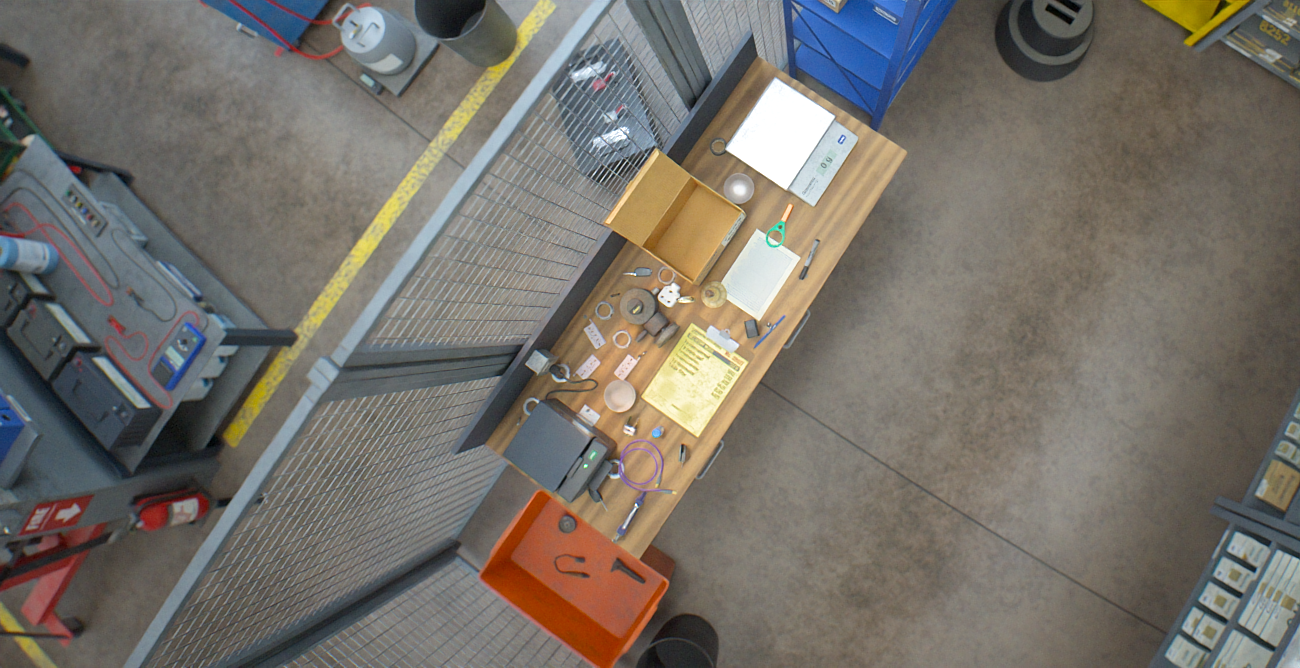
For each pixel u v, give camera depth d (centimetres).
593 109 370.8
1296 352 365.4
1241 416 356.9
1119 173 391.2
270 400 353.2
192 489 317.0
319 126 393.4
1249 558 302.2
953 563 338.5
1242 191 388.7
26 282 295.7
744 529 342.4
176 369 295.2
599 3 182.2
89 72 399.3
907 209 385.6
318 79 400.6
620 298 286.7
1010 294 374.2
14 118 372.4
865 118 398.4
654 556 326.8
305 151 389.5
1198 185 389.5
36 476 245.1
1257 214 385.3
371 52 368.6
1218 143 395.7
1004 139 395.9
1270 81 405.3
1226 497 345.9
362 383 168.2
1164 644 307.2
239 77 400.2
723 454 352.1
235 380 340.8
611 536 262.3
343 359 158.4
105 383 280.1
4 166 336.2
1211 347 366.6
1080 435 355.2
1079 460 351.9
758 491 347.4
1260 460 350.7
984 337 368.4
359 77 396.3
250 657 188.4
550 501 344.0
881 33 298.1
